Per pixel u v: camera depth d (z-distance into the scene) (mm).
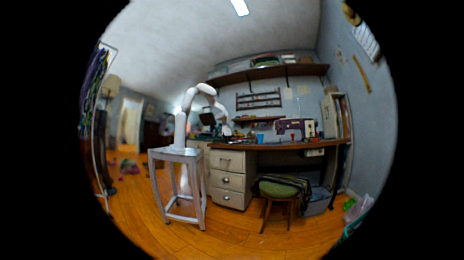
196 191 491
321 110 1091
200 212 457
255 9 719
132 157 1622
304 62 1046
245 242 320
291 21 793
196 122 6207
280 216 589
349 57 412
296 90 1283
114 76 466
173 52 1406
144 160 1791
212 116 1343
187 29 977
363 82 326
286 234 329
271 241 295
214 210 742
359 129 482
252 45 1449
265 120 1378
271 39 1255
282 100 1348
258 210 751
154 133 3123
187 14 693
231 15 842
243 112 1551
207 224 508
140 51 996
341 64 619
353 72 444
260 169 1235
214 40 1319
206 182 1012
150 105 3259
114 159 876
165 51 1309
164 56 1433
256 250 225
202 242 279
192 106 4949
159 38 944
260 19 887
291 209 439
